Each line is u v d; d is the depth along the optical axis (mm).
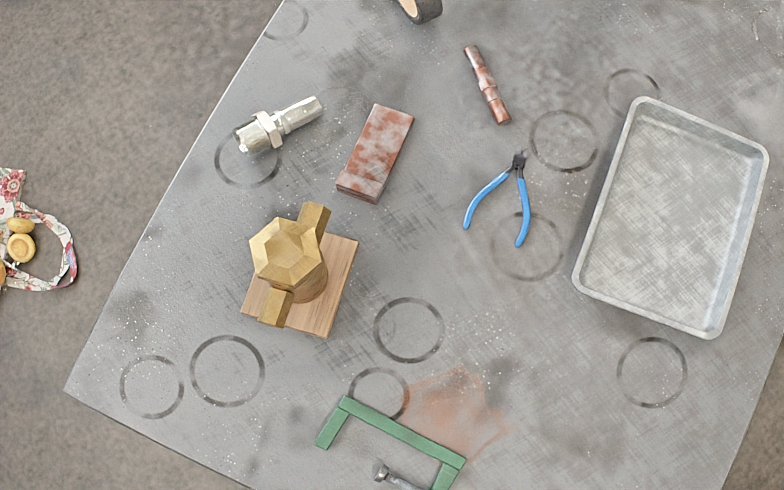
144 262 904
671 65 973
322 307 880
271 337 886
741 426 866
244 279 901
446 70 965
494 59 970
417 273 905
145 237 911
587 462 857
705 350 887
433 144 942
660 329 893
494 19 983
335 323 891
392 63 966
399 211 922
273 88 957
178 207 920
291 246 746
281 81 959
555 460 857
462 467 855
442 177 932
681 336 891
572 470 854
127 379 872
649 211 924
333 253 894
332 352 883
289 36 974
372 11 984
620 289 902
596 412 870
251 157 935
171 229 914
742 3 1000
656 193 930
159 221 916
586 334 891
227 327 888
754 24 993
